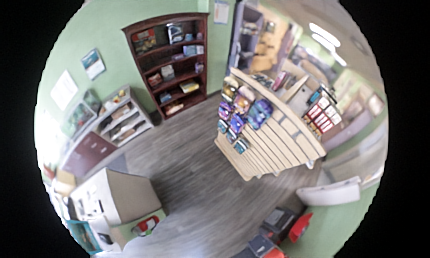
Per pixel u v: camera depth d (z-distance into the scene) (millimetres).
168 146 1630
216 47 1383
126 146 1547
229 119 868
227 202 1183
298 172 1369
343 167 714
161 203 1103
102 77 747
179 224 948
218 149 1645
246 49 1992
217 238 844
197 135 1773
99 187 413
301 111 597
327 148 1421
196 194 1238
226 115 799
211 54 1455
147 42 797
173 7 647
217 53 1499
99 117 847
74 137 538
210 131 1828
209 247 741
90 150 879
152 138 1691
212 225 975
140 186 947
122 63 867
